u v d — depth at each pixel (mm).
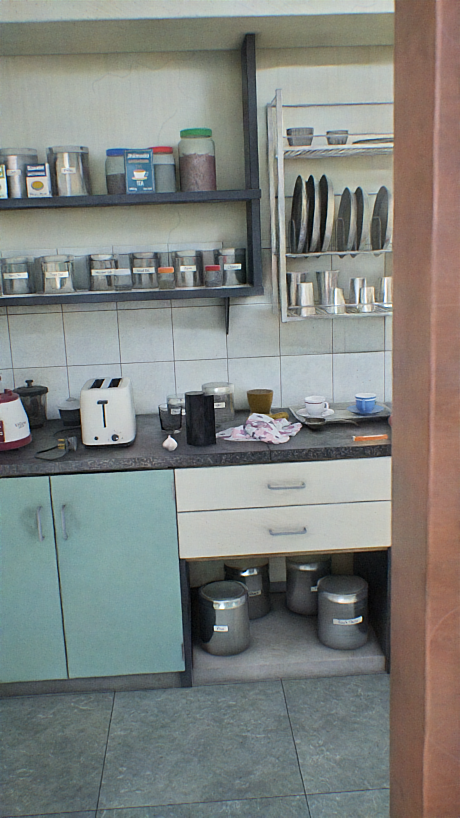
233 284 2797
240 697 2601
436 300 444
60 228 2863
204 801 2134
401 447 526
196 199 2620
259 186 2872
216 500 2506
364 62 2800
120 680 2665
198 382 3011
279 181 2574
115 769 2275
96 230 2872
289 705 2547
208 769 2260
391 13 2365
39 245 2872
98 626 2577
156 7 2309
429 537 476
